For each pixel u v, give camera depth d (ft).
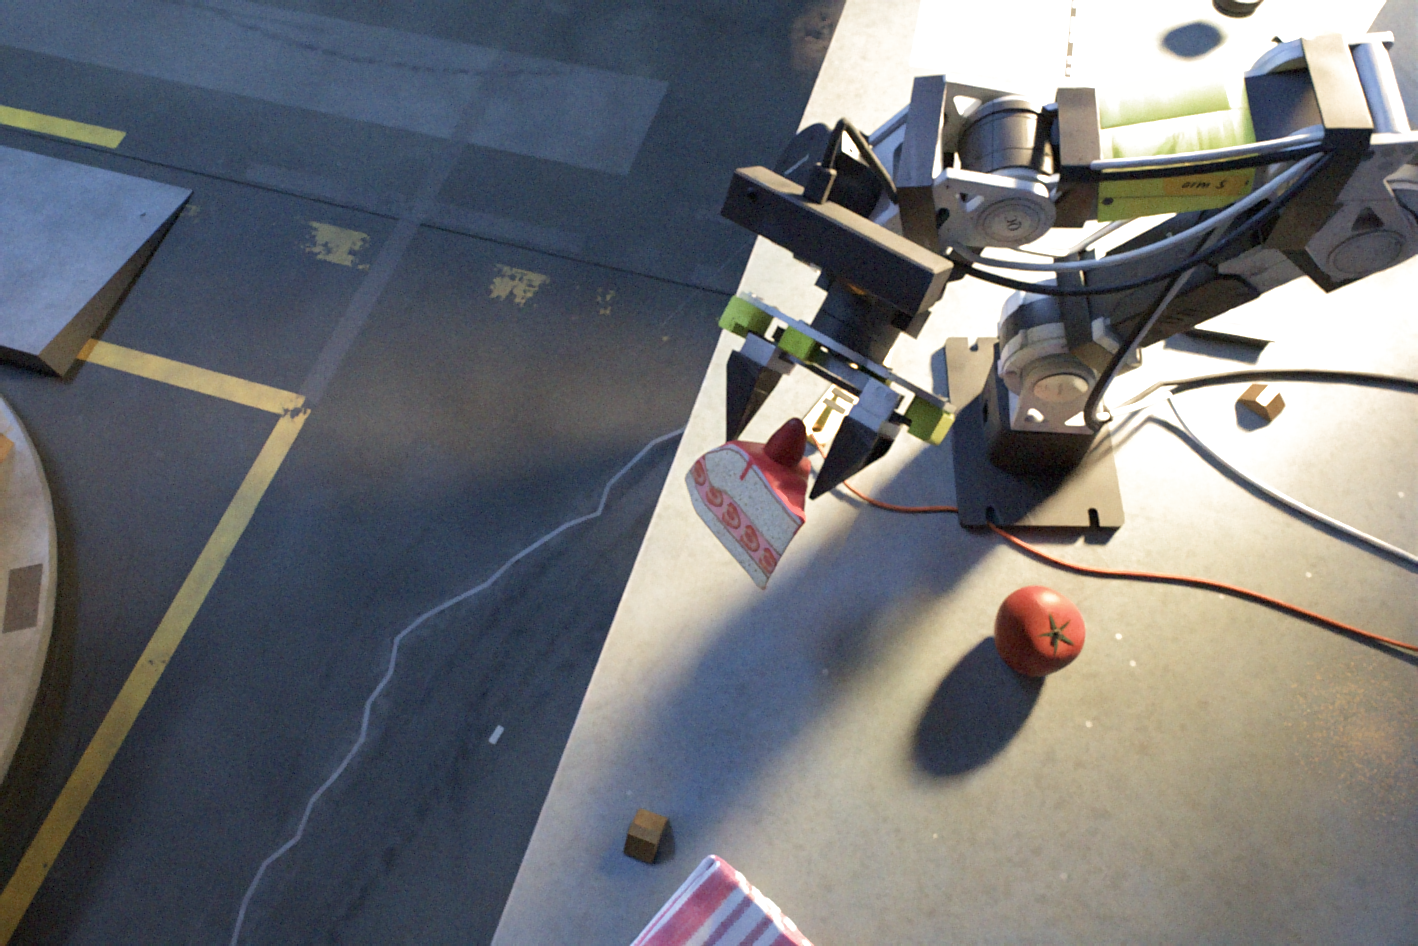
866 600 2.525
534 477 6.090
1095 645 2.441
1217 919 2.152
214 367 6.589
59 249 6.950
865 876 2.228
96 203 7.230
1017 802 2.283
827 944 2.170
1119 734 2.341
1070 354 2.229
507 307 6.692
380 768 5.330
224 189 7.315
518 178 7.217
